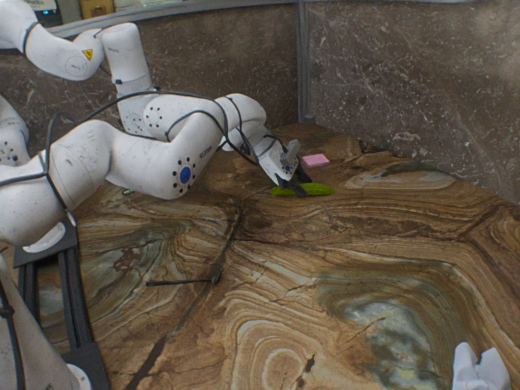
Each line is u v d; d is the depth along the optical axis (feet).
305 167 3.792
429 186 3.201
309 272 2.328
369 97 4.002
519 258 2.203
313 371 1.699
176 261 2.551
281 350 1.824
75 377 1.470
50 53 1.774
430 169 3.502
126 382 1.698
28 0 9.731
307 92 4.938
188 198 3.393
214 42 4.069
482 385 1.307
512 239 2.394
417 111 3.484
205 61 4.110
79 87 3.492
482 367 1.452
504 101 2.585
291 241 2.643
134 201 3.434
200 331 1.977
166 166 1.526
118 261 2.609
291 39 4.589
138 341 1.941
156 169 1.520
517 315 1.793
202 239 2.766
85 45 1.866
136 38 2.047
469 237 2.489
